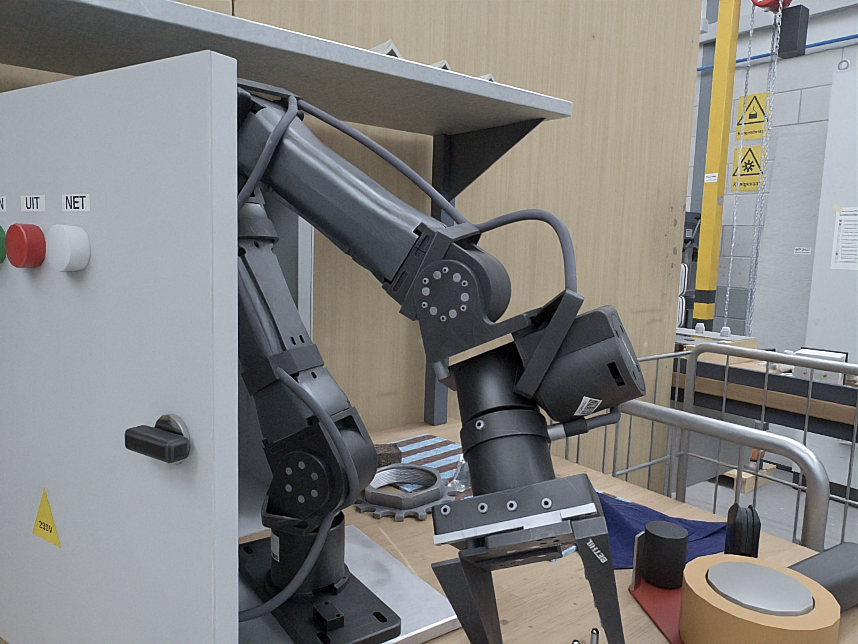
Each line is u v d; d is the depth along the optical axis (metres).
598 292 1.404
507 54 1.160
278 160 0.473
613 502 0.755
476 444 0.413
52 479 0.417
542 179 1.254
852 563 0.551
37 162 0.395
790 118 3.780
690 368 1.536
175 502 0.346
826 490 0.701
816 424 1.417
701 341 1.750
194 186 0.316
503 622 0.521
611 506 0.705
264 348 0.482
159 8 0.532
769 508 3.038
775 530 2.796
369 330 1.044
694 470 1.837
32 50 0.630
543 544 0.376
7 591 0.467
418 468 0.801
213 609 0.337
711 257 3.398
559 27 1.235
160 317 0.340
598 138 1.344
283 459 0.484
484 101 0.787
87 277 0.375
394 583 0.552
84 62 0.668
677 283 1.596
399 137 1.037
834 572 0.534
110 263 0.361
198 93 0.309
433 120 0.916
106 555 0.389
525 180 1.225
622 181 1.412
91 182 0.364
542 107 0.823
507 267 1.222
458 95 0.760
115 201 0.353
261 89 0.497
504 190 1.194
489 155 0.960
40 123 0.389
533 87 1.210
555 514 0.365
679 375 1.639
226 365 0.329
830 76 3.601
